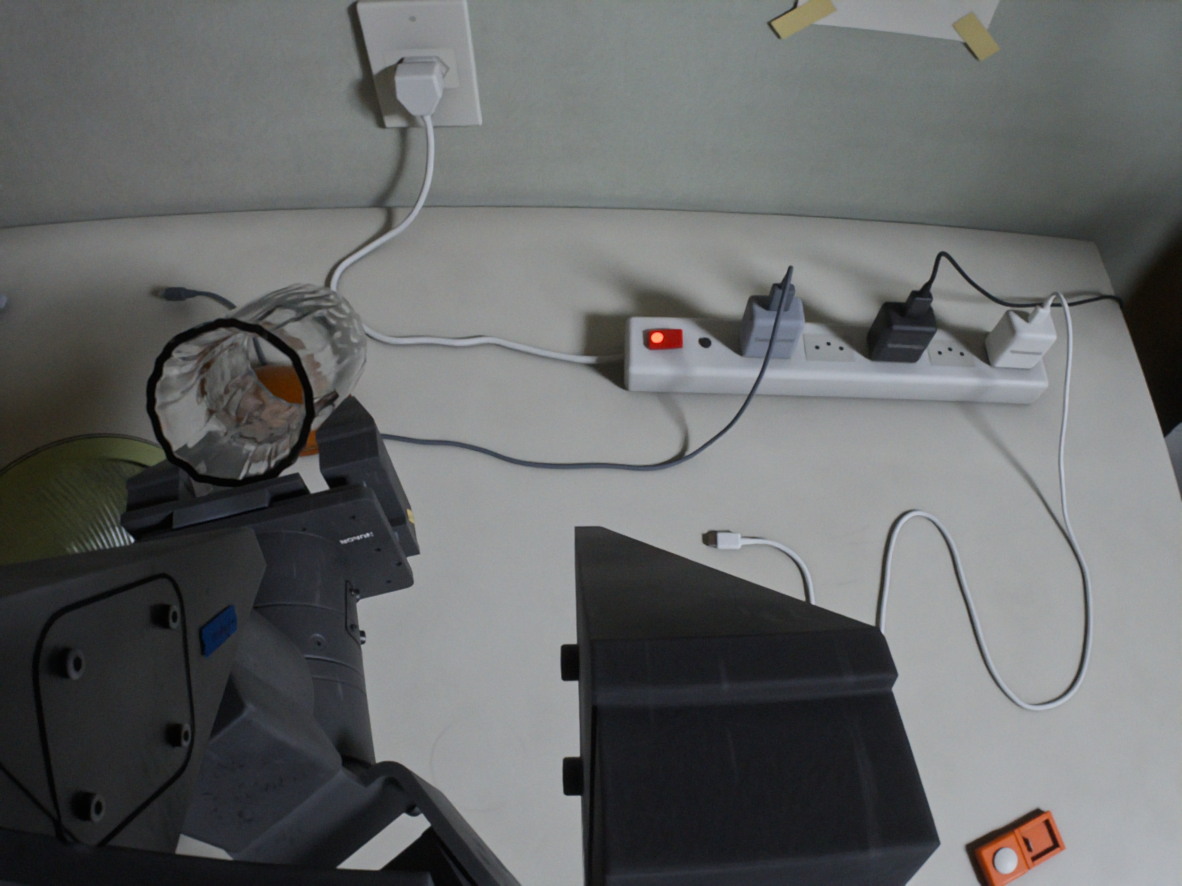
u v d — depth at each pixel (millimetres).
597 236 681
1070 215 681
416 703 499
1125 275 750
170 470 306
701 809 54
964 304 652
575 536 137
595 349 627
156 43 539
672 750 58
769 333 552
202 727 122
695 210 712
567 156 658
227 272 666
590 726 65
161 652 110
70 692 85
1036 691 499
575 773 111
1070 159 619
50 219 713
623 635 65
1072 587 533
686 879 52
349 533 305
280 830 214
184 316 644
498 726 493
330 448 311
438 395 607
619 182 684
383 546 318
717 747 58
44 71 550
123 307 650
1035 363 571
